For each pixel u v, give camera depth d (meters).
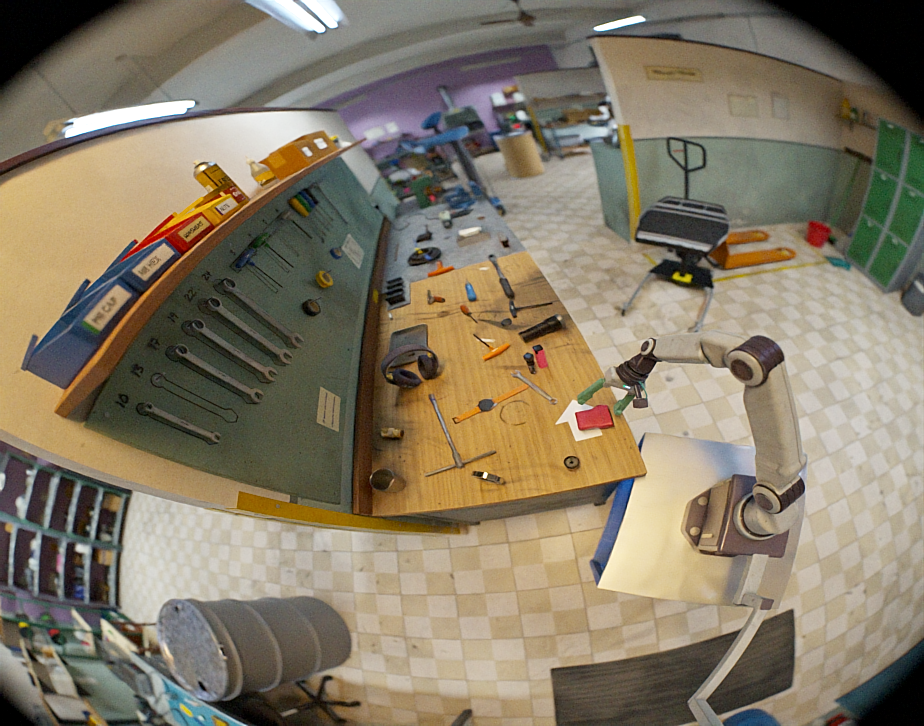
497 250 1.390
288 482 0.619
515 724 0.759
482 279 1.286
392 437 0.974
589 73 2.782
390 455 0.938
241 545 1.954
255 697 1.087
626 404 0.690
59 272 0.249
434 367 1.001
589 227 2.723
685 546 0.609
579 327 2.059
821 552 0.734
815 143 0.800
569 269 2.436
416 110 4.987
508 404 0.901
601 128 3.959
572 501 1.110
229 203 0.404
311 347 0.864
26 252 0.182
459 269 1.392
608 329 1.966
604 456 0.720
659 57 0.668
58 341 0.173
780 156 1.105
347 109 4.734
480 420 0.903
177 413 0.430
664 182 1.647
